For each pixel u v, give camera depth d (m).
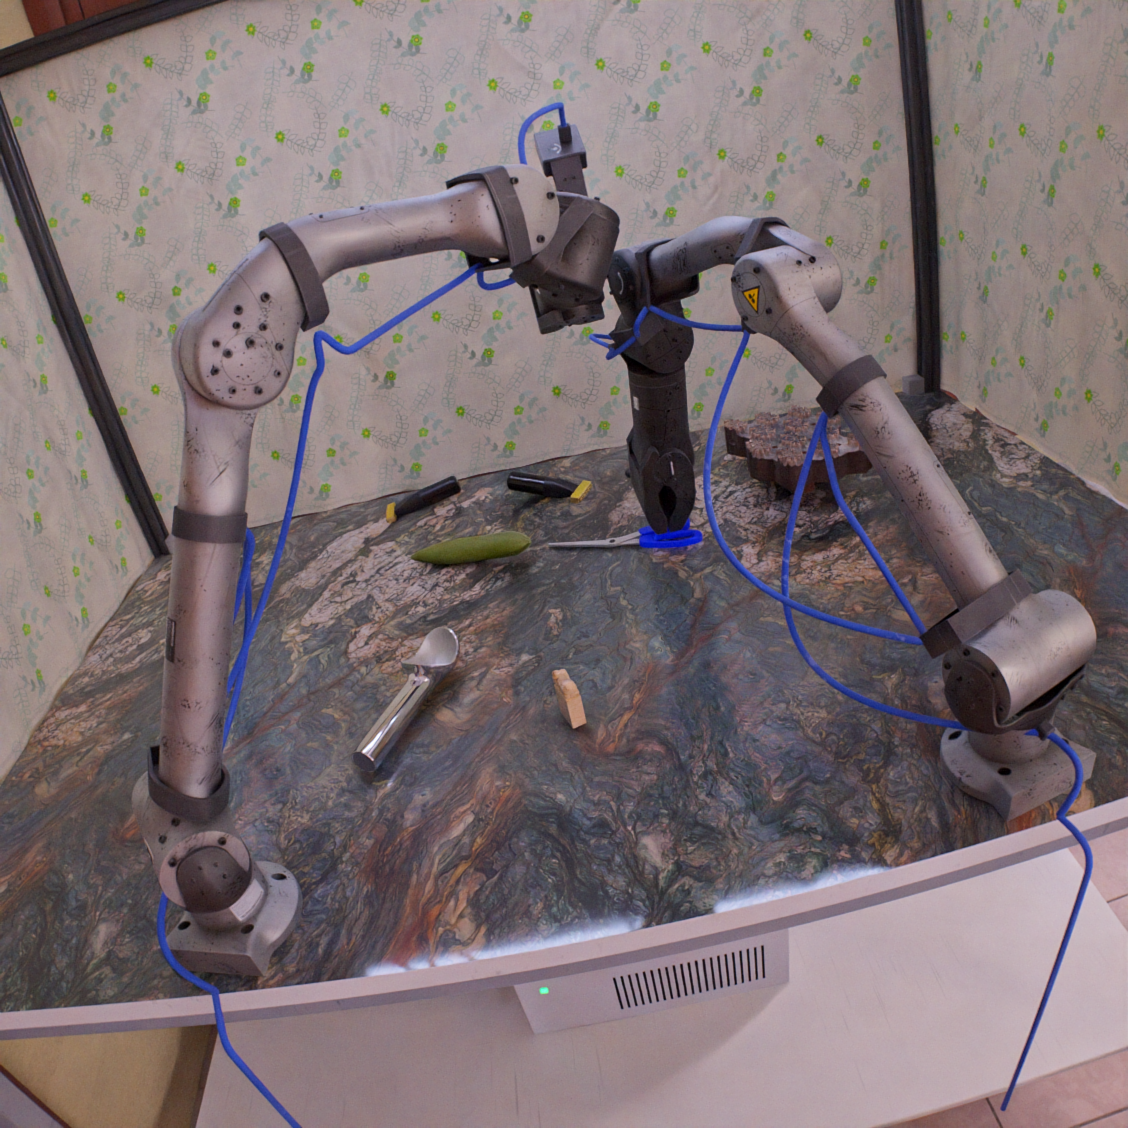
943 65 1.031
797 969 1.079
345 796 0.736
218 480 0.504
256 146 1.086
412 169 1.126
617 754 0.719
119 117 1.042
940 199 1.156
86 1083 0.960
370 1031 1.117
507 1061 1.043
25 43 0.946
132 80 1.017
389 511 1.278
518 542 1.047
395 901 0.618
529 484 1.221
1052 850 0.581
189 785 0.545
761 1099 0.927
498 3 1.021
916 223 1.195
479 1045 1.071
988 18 0.889
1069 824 0.528
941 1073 0.897
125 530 1.266
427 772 0.746
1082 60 0.760
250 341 0.466
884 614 0.815
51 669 1.008
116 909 0.652
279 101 1.059
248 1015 0.593
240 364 0.469
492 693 0.833
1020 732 0.560
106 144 1.059
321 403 1.283
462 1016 1.117
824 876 0.560
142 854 0.710
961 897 1.112
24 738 0.910
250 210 1.127
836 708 0.711
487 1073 1.031
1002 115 0.930
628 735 0.738
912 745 0.651
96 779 0.824
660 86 1.091
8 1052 0.842
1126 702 0.629
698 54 1.074
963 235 1.116
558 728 0.766
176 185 1.097
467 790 0.715
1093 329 0.878
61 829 0.759
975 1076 0.881
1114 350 0.858
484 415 1.318
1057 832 0.556
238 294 0.462
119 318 1.181
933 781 0.612
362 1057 1.080
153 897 0.659
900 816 0.591
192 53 1.010
